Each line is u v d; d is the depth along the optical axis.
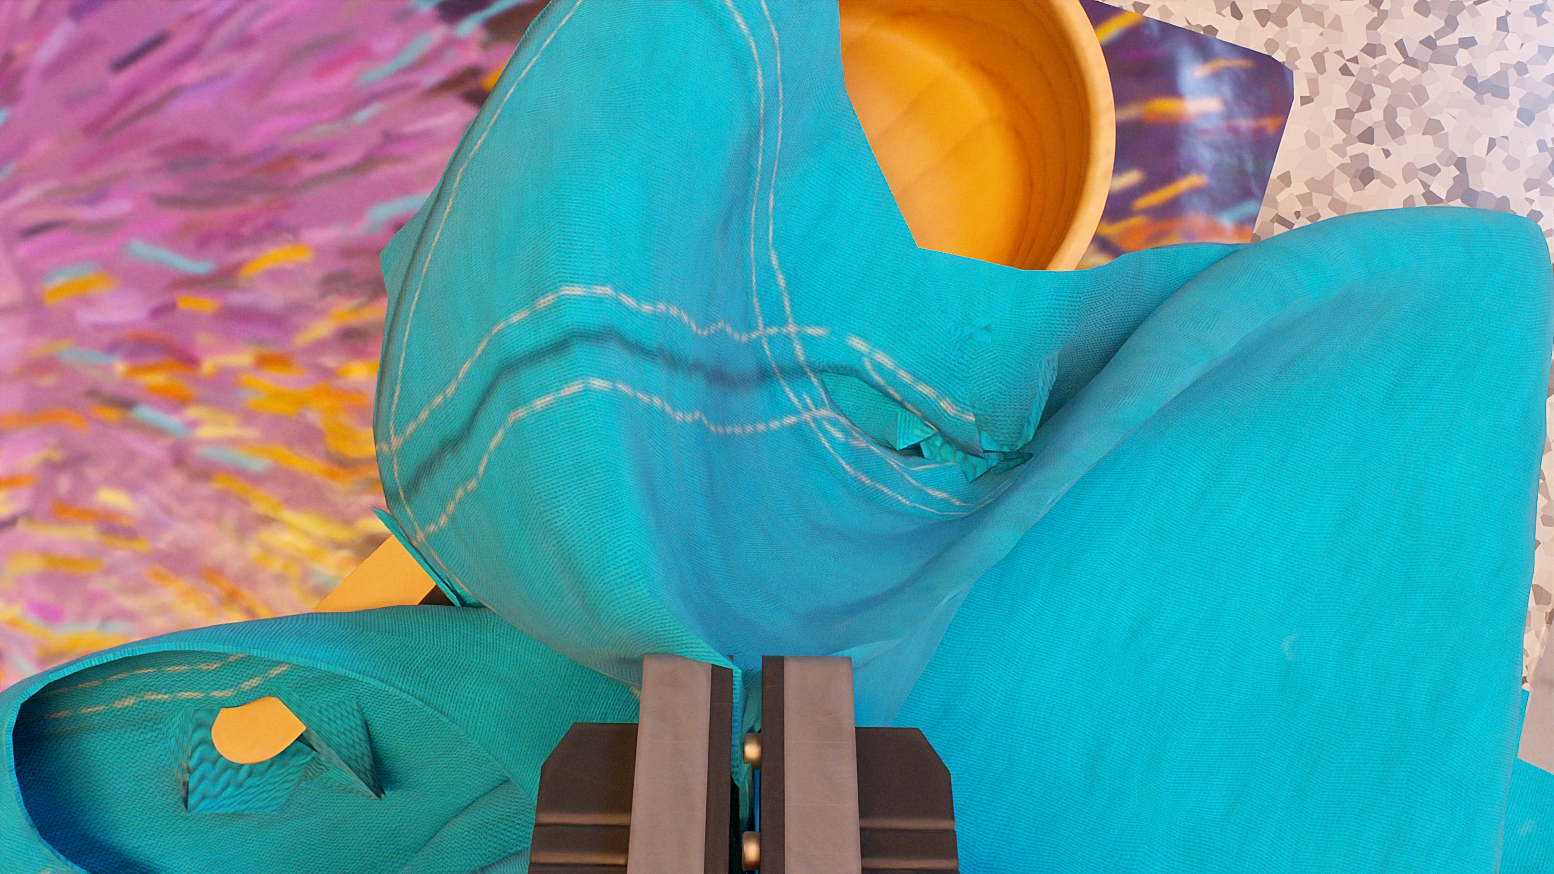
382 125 0.277
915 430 0.241
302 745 0.245
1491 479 0.262
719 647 0.181
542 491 0.187
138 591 0.269
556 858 0.165
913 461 0.243
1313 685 0.260
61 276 0.274
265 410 0.272
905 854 0.166
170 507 0.270
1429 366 0.260
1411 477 0.263
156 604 0.268
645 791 0.165
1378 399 0.261
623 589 0.181
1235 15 0.281
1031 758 0.259
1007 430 0.245
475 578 0.205
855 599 0.205
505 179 0.204
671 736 0.170
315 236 0.275
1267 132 0.278
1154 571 0.262
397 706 0.239
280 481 0.271
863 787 0.172
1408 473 0.263
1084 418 0.216
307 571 0.269
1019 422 0.245
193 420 0.271
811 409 0.234
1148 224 0.276
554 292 0.194
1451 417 0.262
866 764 0.174
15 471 0.270
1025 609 0.262
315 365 0.273
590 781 0.172
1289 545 0.263
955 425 0.239
